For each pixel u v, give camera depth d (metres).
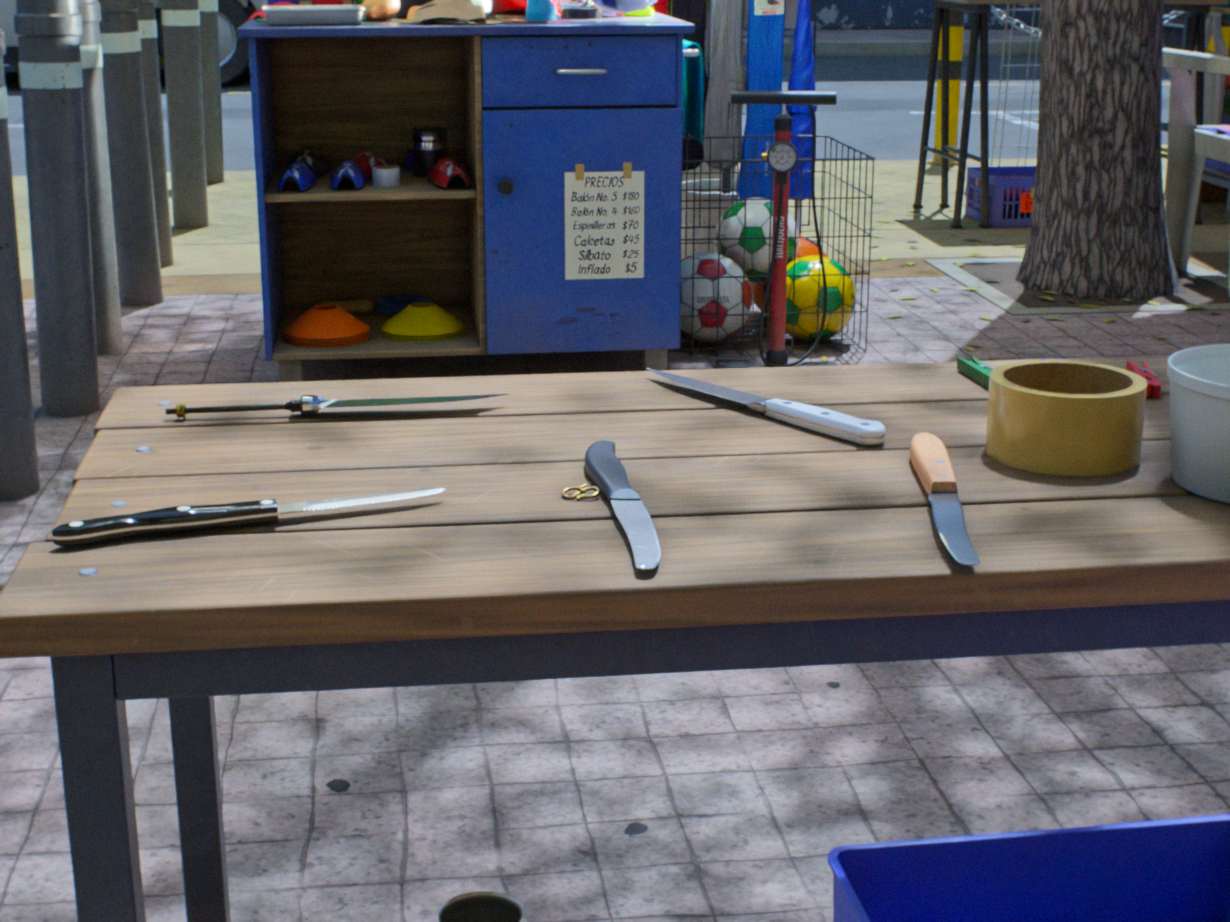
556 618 0.867
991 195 5.953
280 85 4.080
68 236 3.550
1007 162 7.618
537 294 3.787
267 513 0.951
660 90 3.708
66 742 0.867
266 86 3.861
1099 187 4.773
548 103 3.686
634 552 0.899
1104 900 1.363
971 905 1.347
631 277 3.801
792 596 0.880
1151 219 4.814
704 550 0.919
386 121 4.134
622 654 0.891
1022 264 5.033
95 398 3.674
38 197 3.525
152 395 1.221
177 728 1.278
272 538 0.936
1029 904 1.354
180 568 0.892
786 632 0.900
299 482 1.030
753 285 4.431
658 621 0.875
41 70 3.453
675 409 1.191
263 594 0.858
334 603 0.851
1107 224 4.798
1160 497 1.004
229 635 0.848
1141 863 1.360
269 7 3.717
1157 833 1.355
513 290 3.778
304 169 3.799
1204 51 5.879
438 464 1.068
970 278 5.065
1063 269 4.856
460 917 1.177
